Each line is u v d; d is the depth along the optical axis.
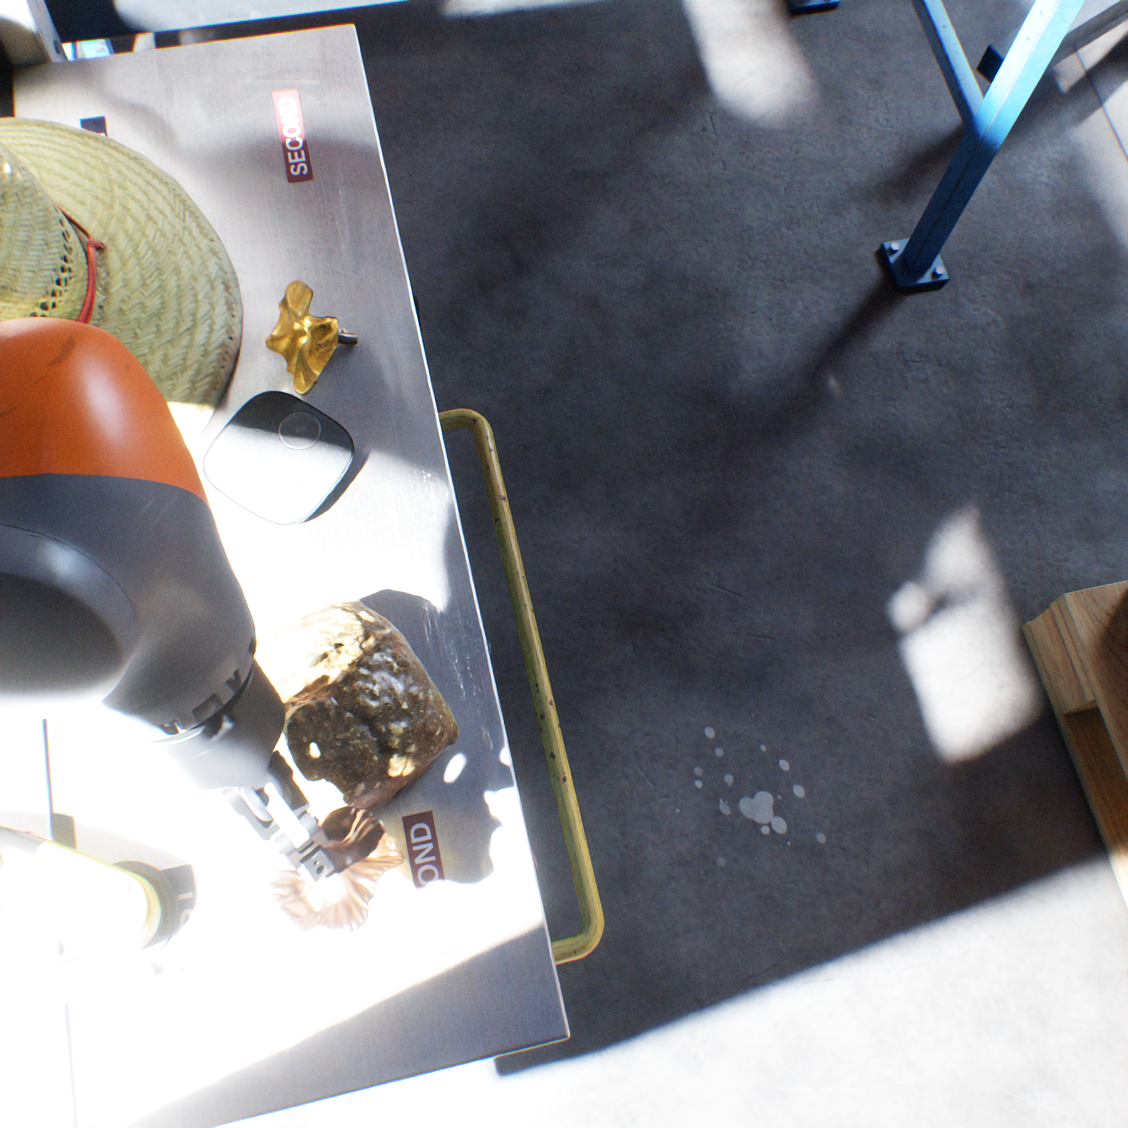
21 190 0.910
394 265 1.071
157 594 0.554
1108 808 1.726
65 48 1.721
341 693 0.838
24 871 0.824
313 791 0.829
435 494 0.993
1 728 0.902
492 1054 0.841
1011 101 1.687
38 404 0.526
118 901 0.818
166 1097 0.818
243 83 1.133
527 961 0.864
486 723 0.926
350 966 0.856
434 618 0.954
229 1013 0.840
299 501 0.962
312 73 1.143
